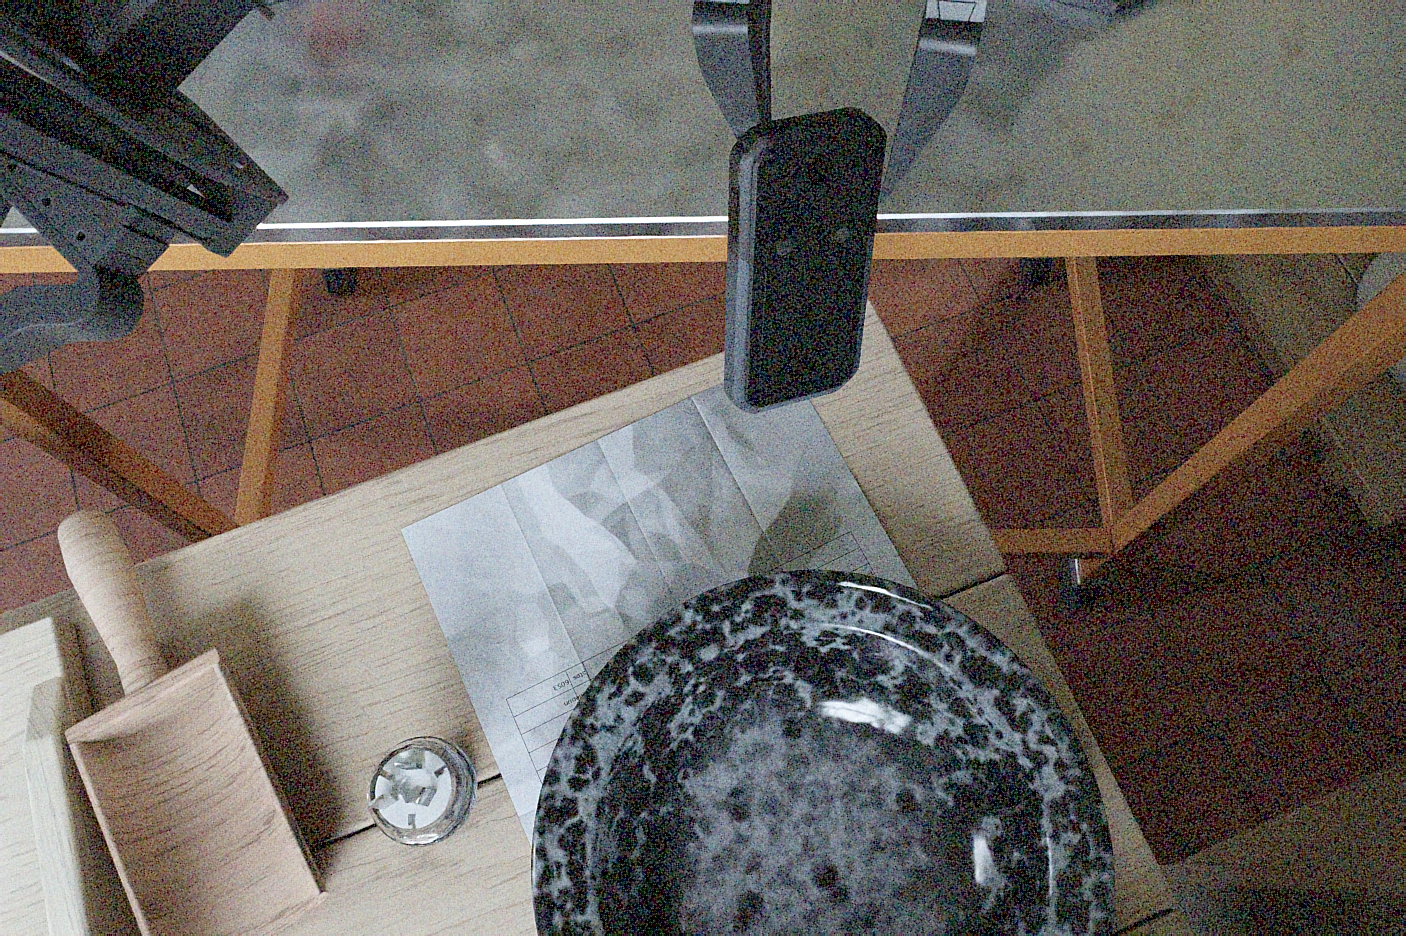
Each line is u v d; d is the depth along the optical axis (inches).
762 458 21.13
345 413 56.01
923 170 21.63
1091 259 49.41
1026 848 17.36
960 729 18.32
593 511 20.80
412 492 21.02
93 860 17.74
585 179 21.67
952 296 57.89
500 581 20.34
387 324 57.80
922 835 18.58
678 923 17.95
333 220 21.42
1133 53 22.58
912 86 14.62
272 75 22.70
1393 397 50.37
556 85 22.50
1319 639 51.18
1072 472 54.30
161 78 9.36
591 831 17.06
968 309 57.60
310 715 19.55
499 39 22.94
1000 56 22.60
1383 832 29.12
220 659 18.64
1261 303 52.19
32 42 8.00
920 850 18.50
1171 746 49.56
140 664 18.70
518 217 21.38
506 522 20.75
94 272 10.06
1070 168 21.60
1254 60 22.47
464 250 22.40
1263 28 22.76
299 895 18.14
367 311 58.09
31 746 18.03
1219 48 22.59
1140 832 18.66
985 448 54.82
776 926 18.12
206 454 55.32
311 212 21.50
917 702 18.67
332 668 19.84
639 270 58.73
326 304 58.28
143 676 18.59
